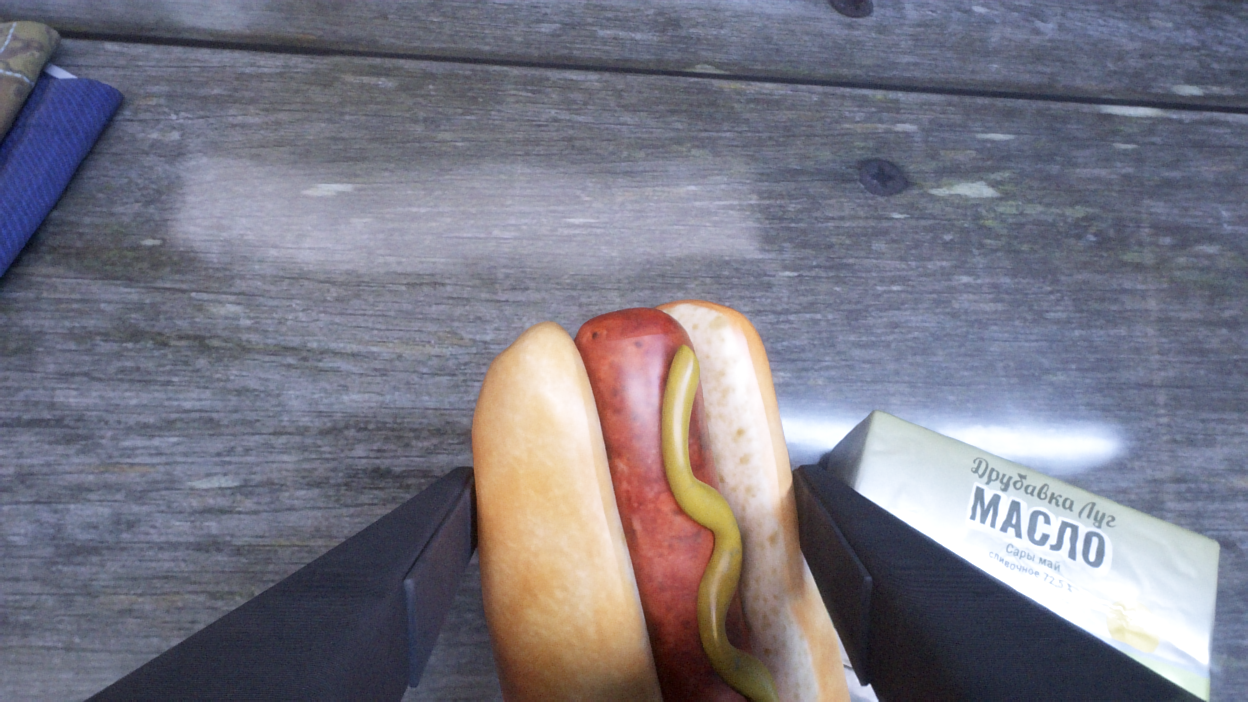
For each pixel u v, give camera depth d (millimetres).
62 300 267
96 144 290
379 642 106
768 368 164
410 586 118
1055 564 231
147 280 273
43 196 268
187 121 297
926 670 95
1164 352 304
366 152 300
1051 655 94
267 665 93
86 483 247
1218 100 356
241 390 262
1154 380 299
